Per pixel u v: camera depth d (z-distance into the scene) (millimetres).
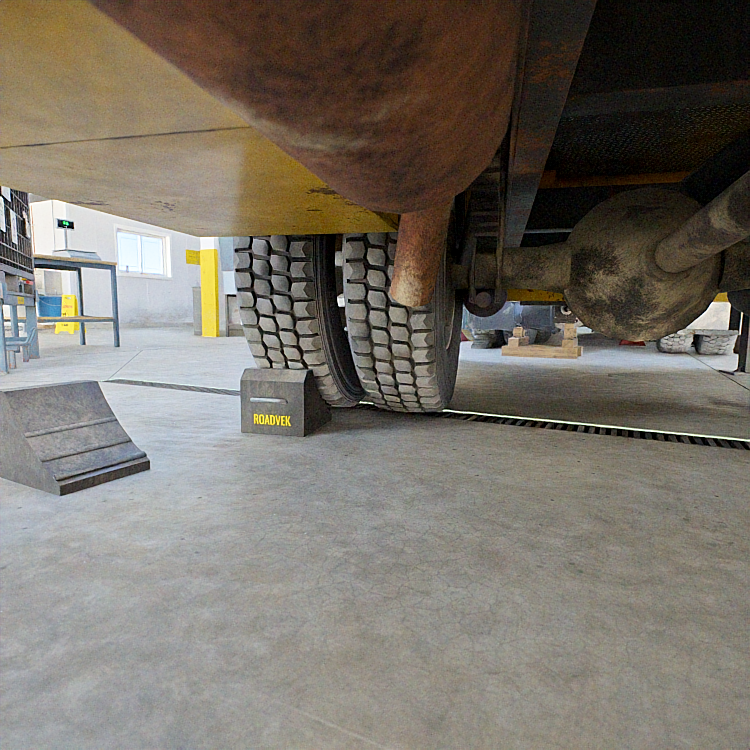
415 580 676
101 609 603
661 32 888
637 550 770
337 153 376
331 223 1084
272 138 391
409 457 1258
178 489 1013
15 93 451
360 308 1383
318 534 814
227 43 224
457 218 1998
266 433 1479
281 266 1398
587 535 821
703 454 1314
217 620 584
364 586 660
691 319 1592
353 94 284
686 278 1375
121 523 848
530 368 3411
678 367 3587
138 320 11508
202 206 924
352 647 539
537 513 910
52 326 9740
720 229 965
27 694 468
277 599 628
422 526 849
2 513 885
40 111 491
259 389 1468
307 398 1467
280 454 1272
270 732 429
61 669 501
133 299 11357
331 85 271
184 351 4560
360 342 1438
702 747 418
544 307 4255
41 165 673
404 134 361
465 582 673
